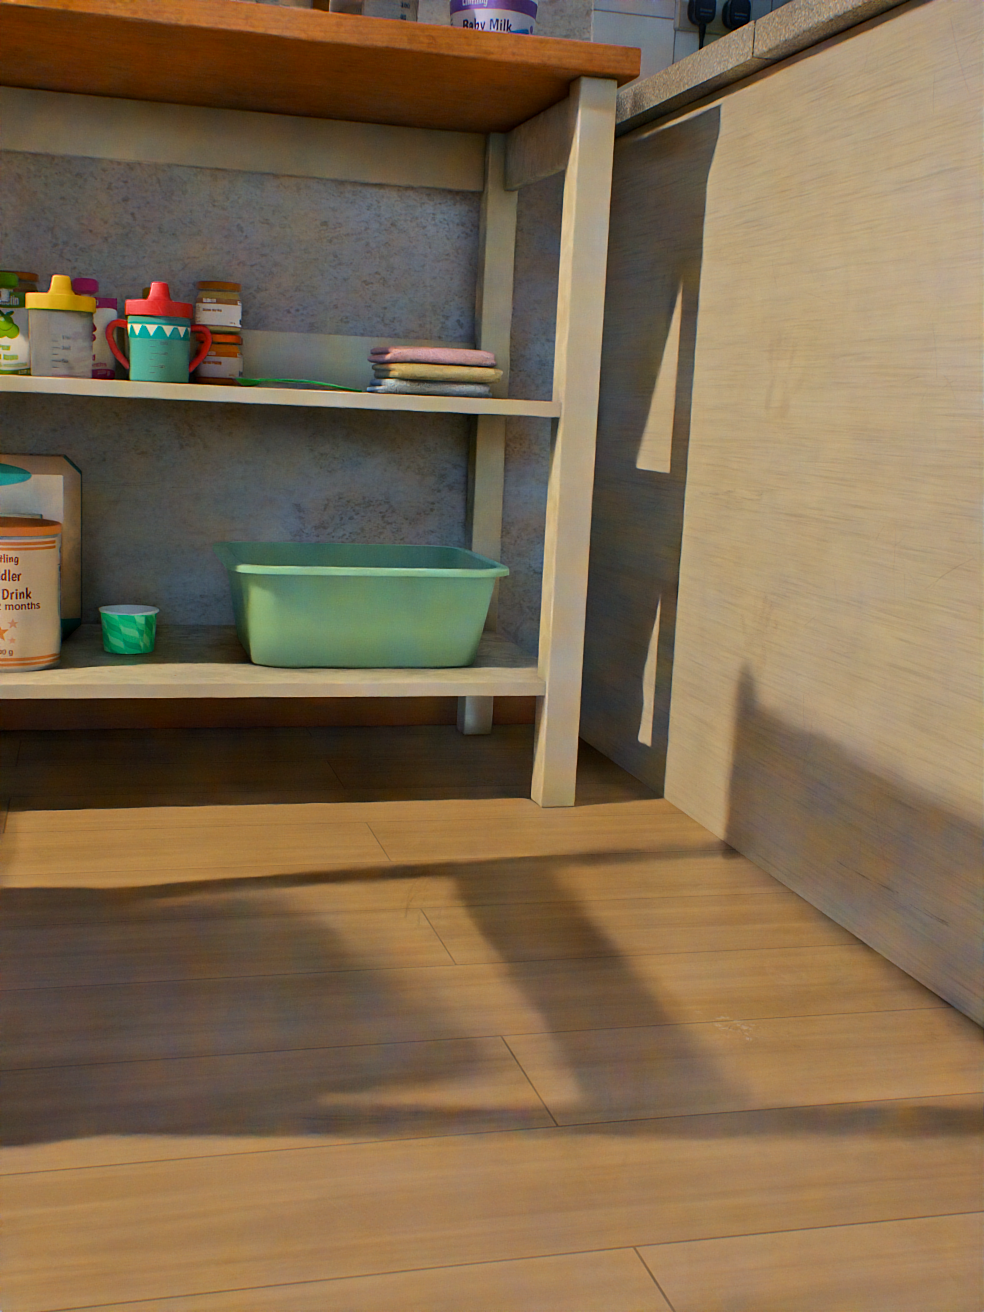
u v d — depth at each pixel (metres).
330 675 1.801
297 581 1.795
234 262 2.103
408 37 1.627
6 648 1.719
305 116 2.038
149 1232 0.887
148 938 1.354
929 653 1.319
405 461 2.214
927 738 1.322
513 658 1.981
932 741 1.314
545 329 2.233
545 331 2.234
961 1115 1.086
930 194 1.321
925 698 1.325
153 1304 0.819
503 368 2.146
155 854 1.596
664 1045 1.178
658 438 1.943
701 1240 0.906
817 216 1.524
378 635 1.843
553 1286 0.852
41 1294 0.824
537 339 2.233
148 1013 1.193
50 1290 0.828
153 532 2.140
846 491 1.463
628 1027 1.208
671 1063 1.146
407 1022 1.198
